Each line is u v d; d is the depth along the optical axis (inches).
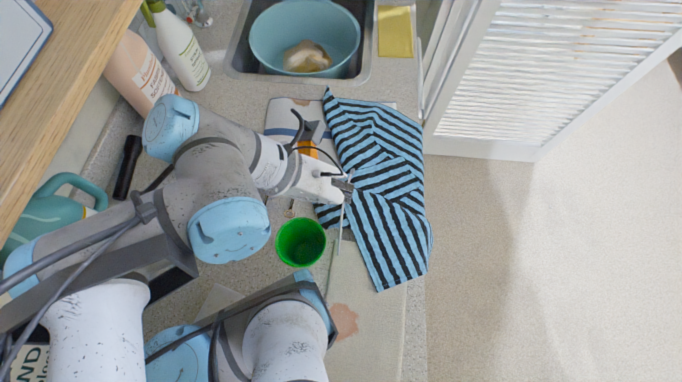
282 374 8.39
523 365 50.00
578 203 62.28
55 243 8.28
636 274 56.14
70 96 11.72
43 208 15.53
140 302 8.55
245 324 13.09
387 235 22.60
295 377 8.21
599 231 59.70
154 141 10.11
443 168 65.98
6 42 11.18
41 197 16.05
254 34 34.53
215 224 8.24
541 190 63.58
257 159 12.63
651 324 52.52
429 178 64.95
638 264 56.92
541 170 65.62
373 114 26.91
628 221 60.55
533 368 49.81
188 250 9.24
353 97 29.15
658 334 51.85
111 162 25.40
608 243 58.67
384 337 19.87
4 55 11.14
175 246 8.79
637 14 35.37
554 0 34.91
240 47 33.07
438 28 40.94
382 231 22.64
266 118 27.88
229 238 8.69
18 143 10.64
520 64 43.31
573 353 50.70
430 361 50.32
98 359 6.84
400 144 26.28
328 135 27.00
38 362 15.57
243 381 13.27
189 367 12.08
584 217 60.97
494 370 49.72
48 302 6.25
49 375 6.71
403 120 27.48
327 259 22.51
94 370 6.68
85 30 13.14
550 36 38.95
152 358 11.95
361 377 18.95
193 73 27.70
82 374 6.57
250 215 8.68
